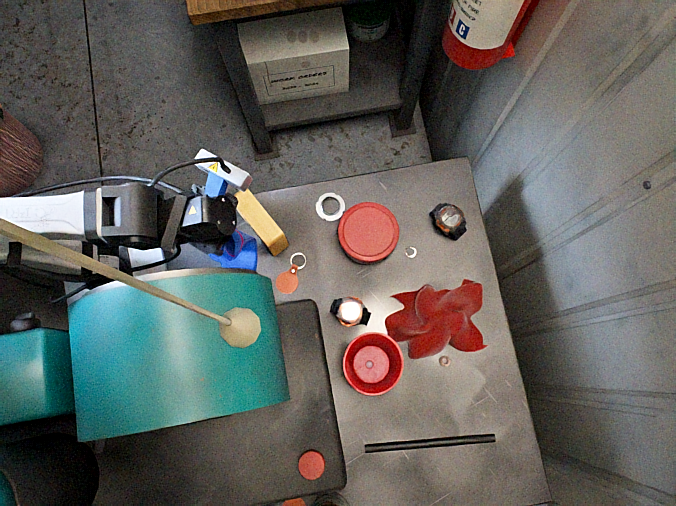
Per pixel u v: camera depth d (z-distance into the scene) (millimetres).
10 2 2248
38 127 2135
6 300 1132
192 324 718
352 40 1963
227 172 863
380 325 1119
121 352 706
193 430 963
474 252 1149
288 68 1719
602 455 1093
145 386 693
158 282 721
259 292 802
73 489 857
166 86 2169
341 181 1183
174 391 693
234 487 944
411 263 1145
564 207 1062
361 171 2093
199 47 2204
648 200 793
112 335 713
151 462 953
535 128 1129
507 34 1027
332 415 971
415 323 1074
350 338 1114
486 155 1492
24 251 850
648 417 899
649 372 871
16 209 715
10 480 722
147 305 713
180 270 748
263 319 794
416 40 1548
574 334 1120
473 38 1034
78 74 2181
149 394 691
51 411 806
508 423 1078
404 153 2107
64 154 2112
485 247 1151
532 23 1059
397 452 1068
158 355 701
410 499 1051
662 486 895
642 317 863
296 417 967
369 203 1095
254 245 1132
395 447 1056
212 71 2182
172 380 696
